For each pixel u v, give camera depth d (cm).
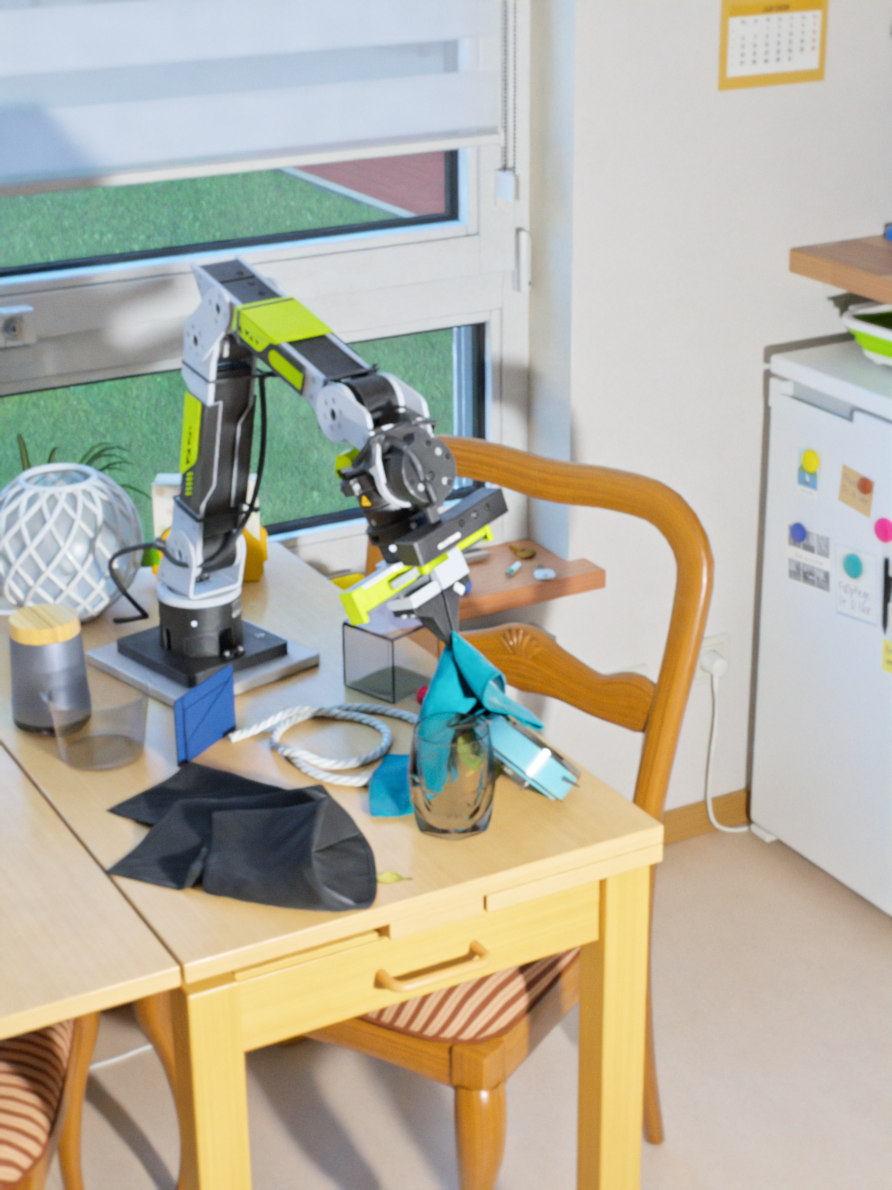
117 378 289.9
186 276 285.0
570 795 207.8
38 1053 212.7
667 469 324.3
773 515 325.8
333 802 196.8
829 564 315.5
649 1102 268.7
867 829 320.0
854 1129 277.0
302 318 208.1
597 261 305.2
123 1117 280.8
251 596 257.1
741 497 333.6
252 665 234.1
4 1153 199.5
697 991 308.0
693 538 240.6
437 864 195.2
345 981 191.8
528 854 196.8
